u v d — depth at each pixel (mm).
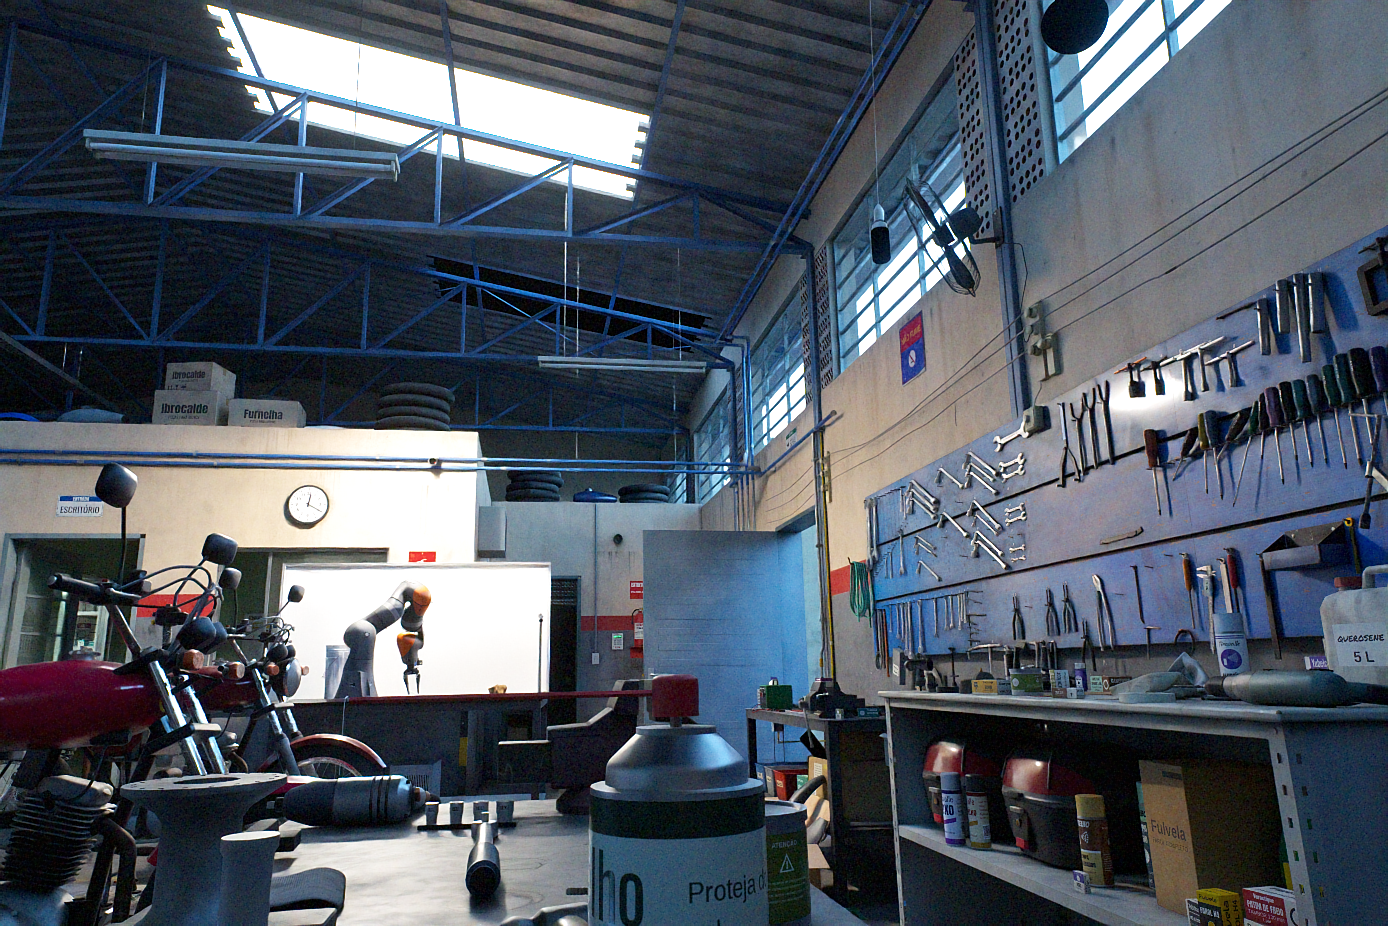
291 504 7143
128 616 9353
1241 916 1779
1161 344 2923
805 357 6886
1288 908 1633
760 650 7289
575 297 9312
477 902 845
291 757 4142
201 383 7503
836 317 6336
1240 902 1961
